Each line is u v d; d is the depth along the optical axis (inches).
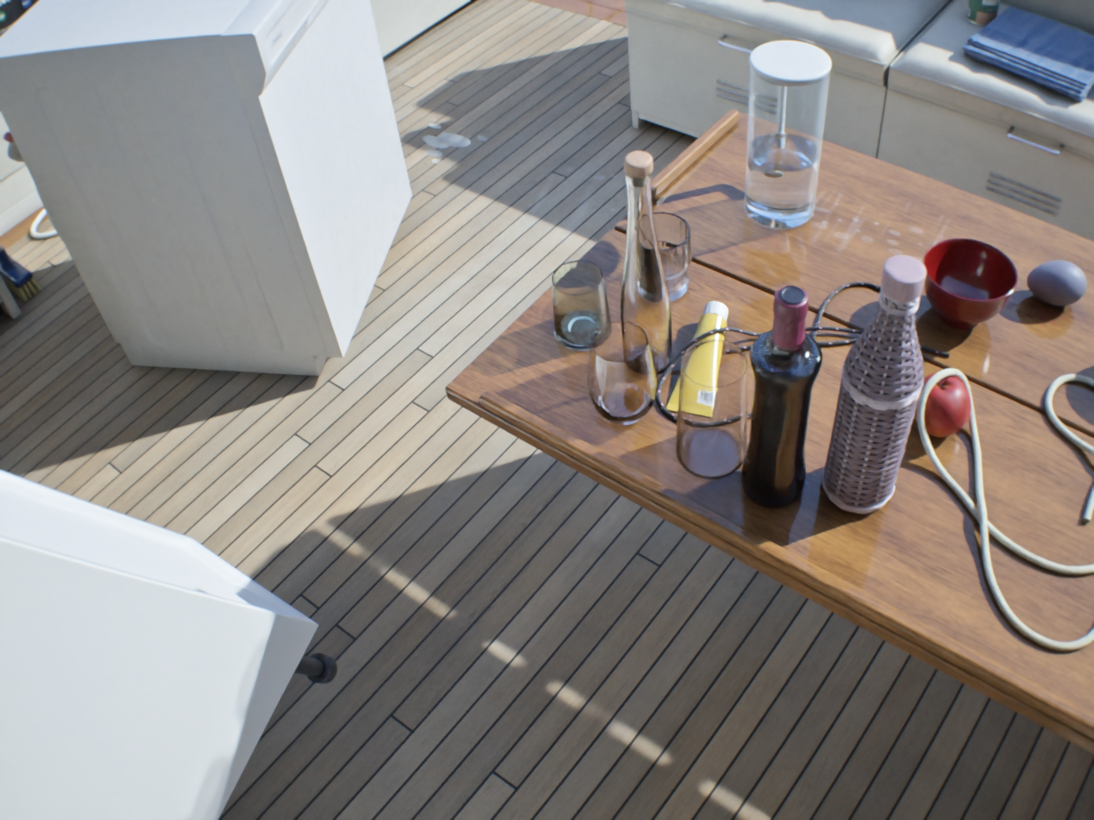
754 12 91.48
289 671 55.67
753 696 65.44
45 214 112.77
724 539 40.79
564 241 99.04
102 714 43.35
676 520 42.24
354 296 88.57
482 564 74.55
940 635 36.11
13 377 93.84
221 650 49.54
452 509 78.22
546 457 80.86
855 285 49.86
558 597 72.06
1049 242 51.08
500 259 98.06
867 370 35.21
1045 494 40.49
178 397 89.48
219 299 83.86
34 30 69.35
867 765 61.28
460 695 67.50
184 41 64.36
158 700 46.55
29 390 92.29
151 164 73.33
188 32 64.43
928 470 42.03
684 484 42.97
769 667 66.74
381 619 72.09
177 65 65.97
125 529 54.91
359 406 86.54
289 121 72.37
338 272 84.45
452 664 69.16
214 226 77.47
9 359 95.77
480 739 65.20
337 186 82.66
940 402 41.36
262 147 70.58
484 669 68.69
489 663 68.97
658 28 99.58
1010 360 45.64
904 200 54.34
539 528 76.28
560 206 102.96
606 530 75.59
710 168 57.72
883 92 87.67
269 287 81.75
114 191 76.03
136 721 45.62
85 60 66.51
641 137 110.32
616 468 42.95
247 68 65.27
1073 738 33.89
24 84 68.79
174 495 81.69
